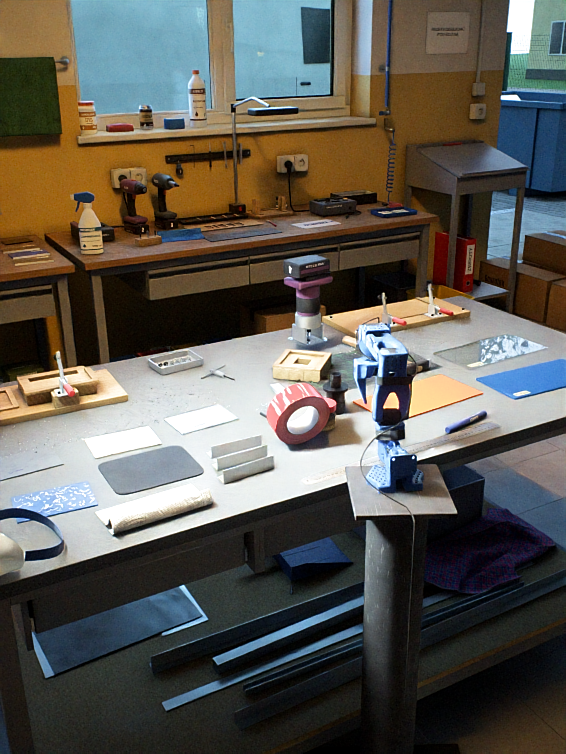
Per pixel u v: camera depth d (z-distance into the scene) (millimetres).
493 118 4863
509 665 2365
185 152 4005
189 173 4051
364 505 1484
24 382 2028
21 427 1898
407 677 1650
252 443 1774
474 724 2164
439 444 1786
